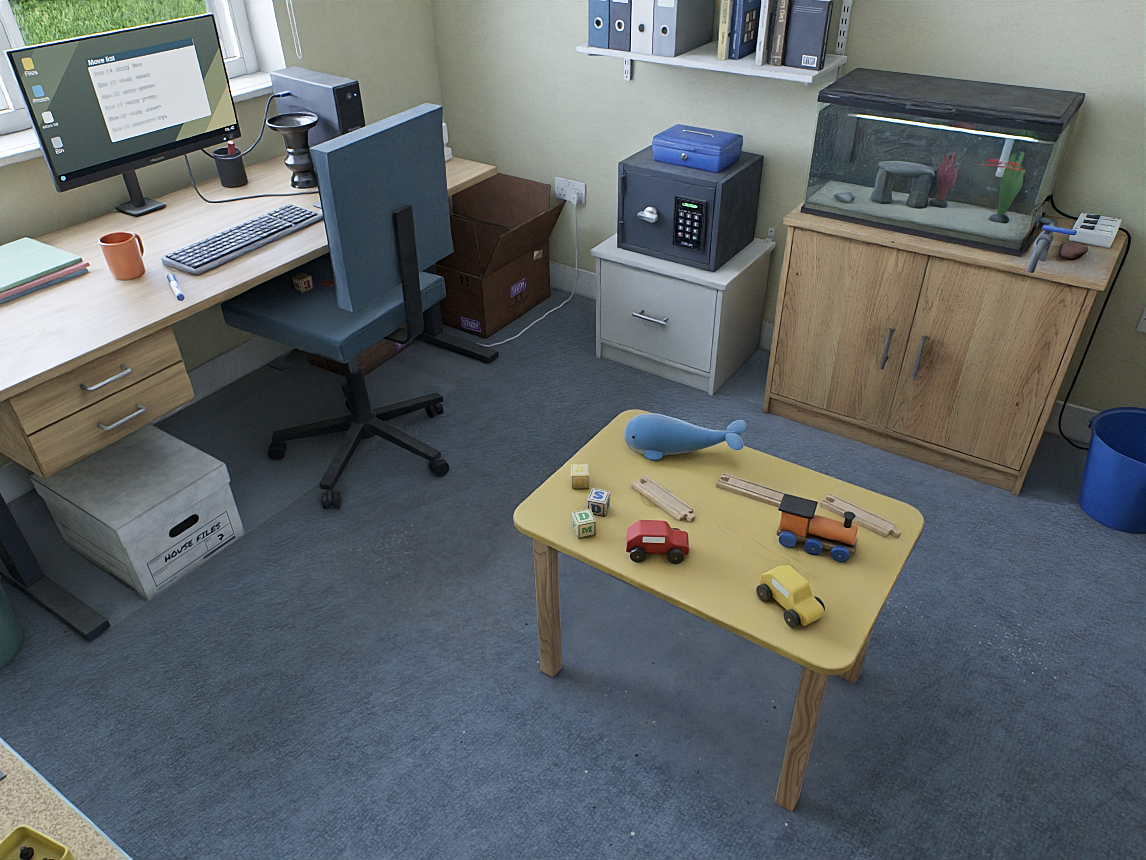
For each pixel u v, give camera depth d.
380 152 2.038
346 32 3.068
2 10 2.334
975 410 2.479
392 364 3.212
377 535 2.445
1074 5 2.221
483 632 2.147
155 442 2.391
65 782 1.839
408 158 2.131
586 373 3.139
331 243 2.037
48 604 2.201
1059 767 1.828
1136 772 1.819
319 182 1.955
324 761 1.864
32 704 2.002
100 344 1.872
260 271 2.164
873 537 1.684
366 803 1.783
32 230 2.413
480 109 3.473
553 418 2.907
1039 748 1.865
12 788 1.106
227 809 1.780
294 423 2.907
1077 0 2.213
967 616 2.167
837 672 1.435
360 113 2.618
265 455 2.763
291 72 2.662
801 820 1.738
